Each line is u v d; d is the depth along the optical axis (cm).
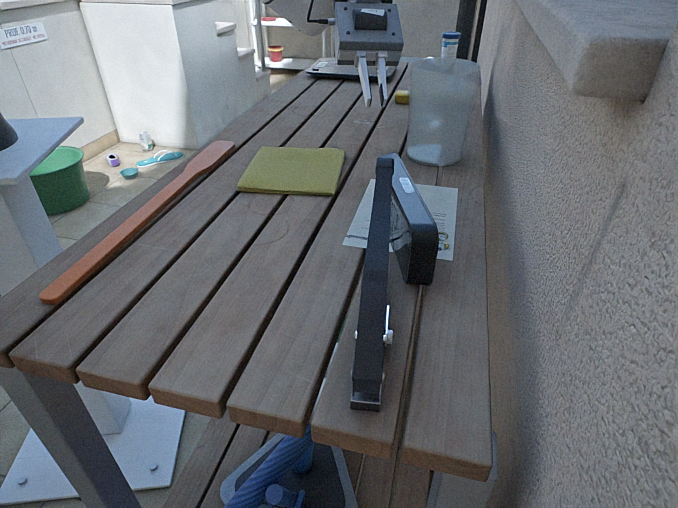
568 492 24.5
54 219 219.4
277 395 34.0
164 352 37.8
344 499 76.2
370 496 81.1
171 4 242.9
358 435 31.4
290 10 83.9
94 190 244.9
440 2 406.8
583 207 29.0
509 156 65.4
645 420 17.7
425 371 35.9
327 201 59.3
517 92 66.9
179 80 267.4
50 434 47.5
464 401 33.6
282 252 49.6
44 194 214.7
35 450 118.6
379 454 32.0
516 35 78.6
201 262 48.1
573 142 33.5
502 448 42.0
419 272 42.5
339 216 56.1
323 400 33.6
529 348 37.5
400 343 38.4
